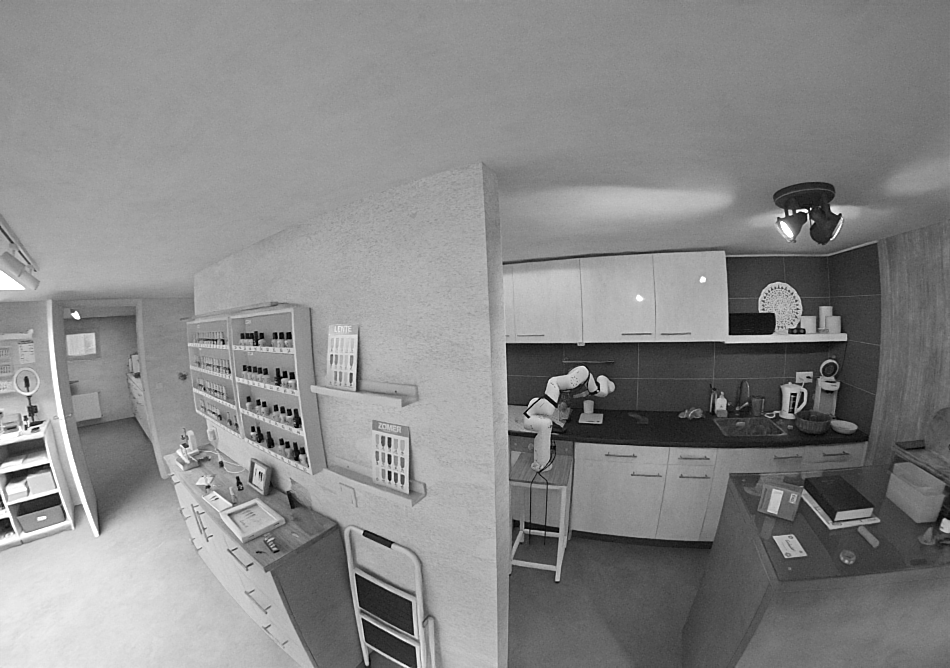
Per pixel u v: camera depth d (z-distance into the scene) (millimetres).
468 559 847
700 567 1469
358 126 544
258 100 398
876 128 296
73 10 106
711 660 626
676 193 905
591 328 2134
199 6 187
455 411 829
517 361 2765
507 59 387
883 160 377
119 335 4177
